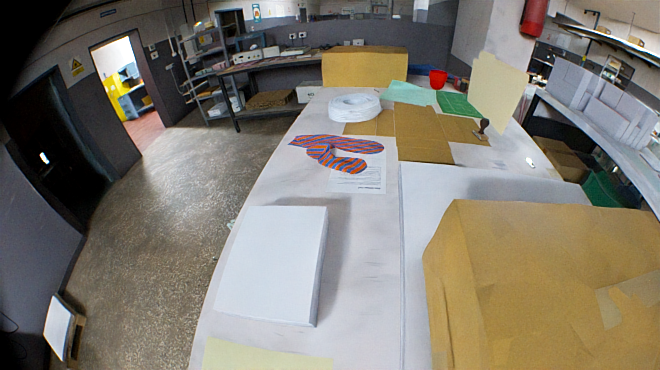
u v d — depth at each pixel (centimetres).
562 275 15.7
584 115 94.1
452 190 42.4
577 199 43.1
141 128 301.7
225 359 25.8
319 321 31.4
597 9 177.4
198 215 154.9
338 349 28.8
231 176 184.3
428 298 28.0
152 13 118.3
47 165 128.0
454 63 193.5
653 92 177.1
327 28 190.1
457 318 18.3
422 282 30.7
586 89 90.0
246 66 169.9
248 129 240.9
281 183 49.7
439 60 221.1
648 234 18.9
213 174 187.0
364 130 64.6
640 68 182.2
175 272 122.3
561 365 10.9
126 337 84.5
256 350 27.5
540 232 18.8
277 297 28.8
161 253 130.5
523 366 11.5
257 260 32.2
